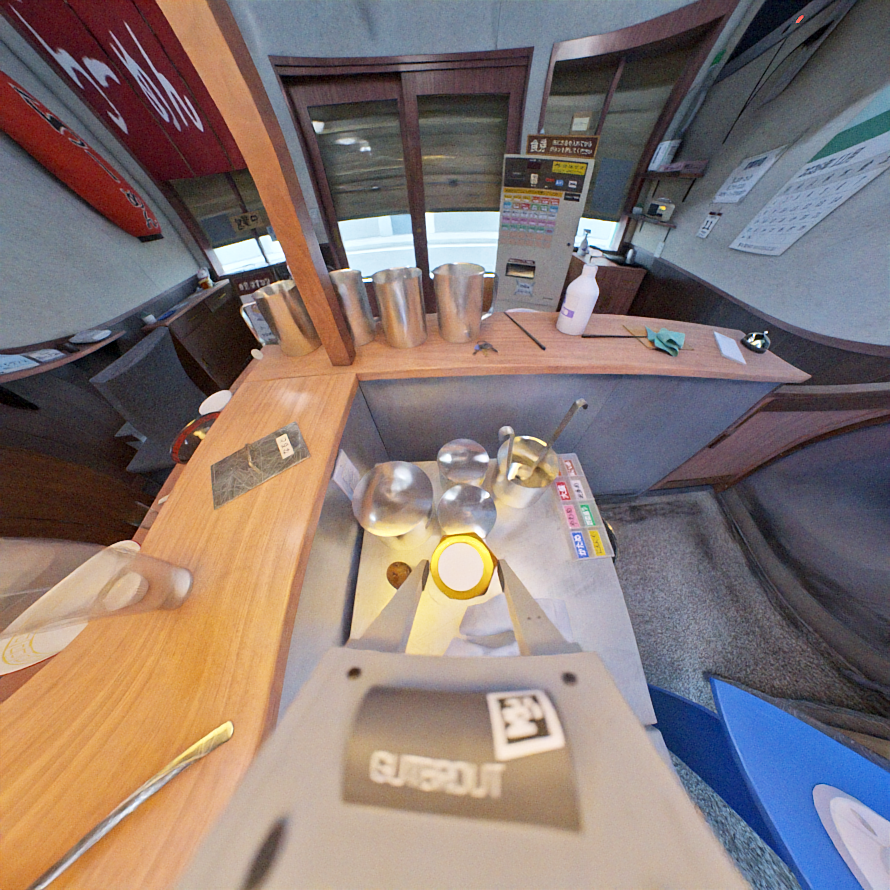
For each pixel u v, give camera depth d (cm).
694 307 143.1
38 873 15.3
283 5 101.9
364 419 61.9
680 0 105.9
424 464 65.8
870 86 82.4
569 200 133.0
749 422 75.9
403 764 5.0
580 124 105.7
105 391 68.8
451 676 8.8
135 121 121.4
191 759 16.2
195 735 17.5
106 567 41.4
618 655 38.0
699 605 99.5
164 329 90.2
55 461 95.1
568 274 212.4
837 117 85.3
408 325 52.0
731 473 116.1
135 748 17.3
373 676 8.8
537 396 63.6
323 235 189.8
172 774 15.8
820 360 83.6
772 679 79.8
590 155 111.7
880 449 74.2
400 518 42.0
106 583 40.9
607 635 40.3
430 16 102.1
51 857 15.5
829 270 81.7
